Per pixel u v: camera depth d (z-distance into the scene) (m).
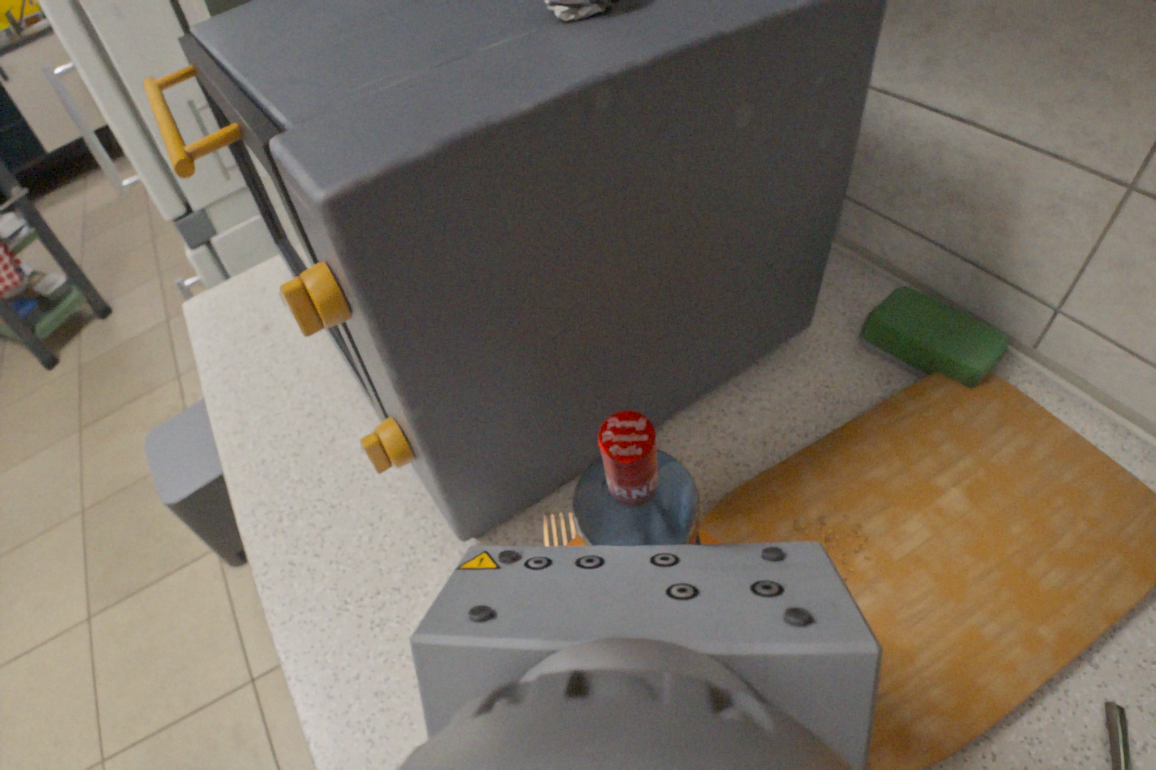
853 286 0.507
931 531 0.342
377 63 0.300
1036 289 0.392
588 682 0.101
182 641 1.418
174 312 2.379
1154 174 0.296
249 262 1.372
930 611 0.313
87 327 2.464
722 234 0.337
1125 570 0.299
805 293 0.426
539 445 0.373
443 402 0.308
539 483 0.399
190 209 1.258
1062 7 0.297
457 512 0.373
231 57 0.379
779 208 0.349
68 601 1.556
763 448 0.422
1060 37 0.306
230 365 0.600
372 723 0.352
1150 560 0.299
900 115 0.425
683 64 0.251
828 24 0.276
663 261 0.326
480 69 0.264
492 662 0.141
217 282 1.363
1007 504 0.341
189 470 1.348
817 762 0.079
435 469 0.338
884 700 0.291
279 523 0.462
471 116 0.231
